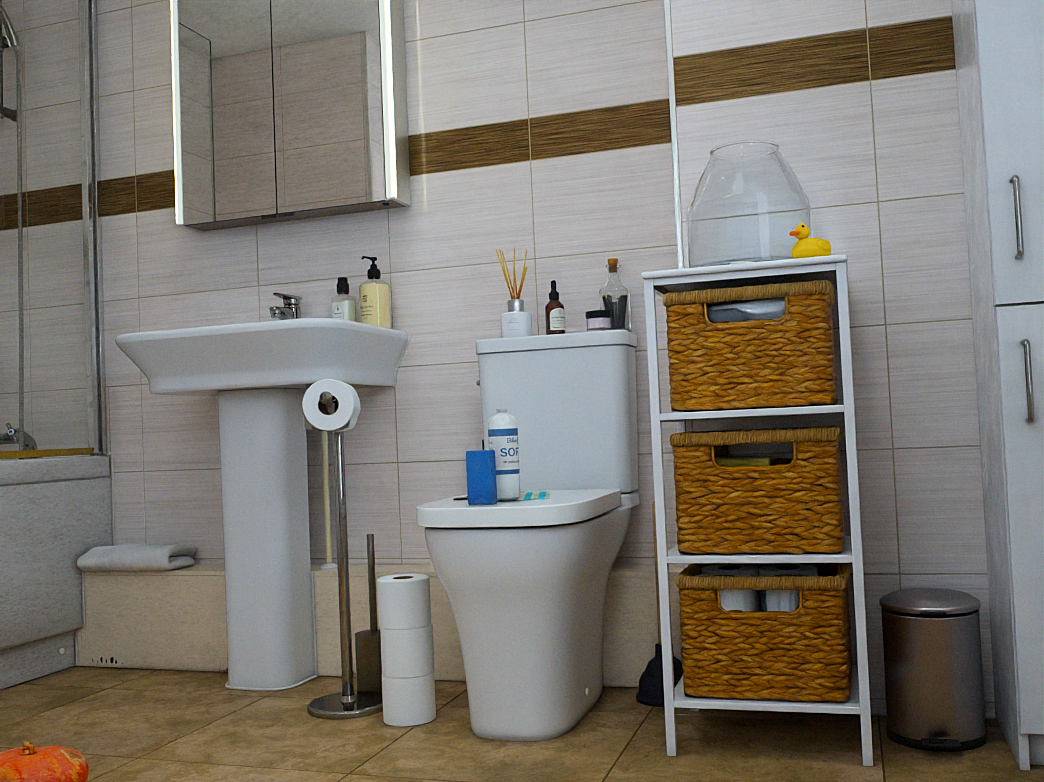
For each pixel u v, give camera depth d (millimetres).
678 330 1850
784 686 1778
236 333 2297
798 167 2087
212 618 2655
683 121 2163
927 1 2017
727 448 2086
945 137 2001
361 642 2347
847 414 1742
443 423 2608
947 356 1991
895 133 2030
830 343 1779
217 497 2810
